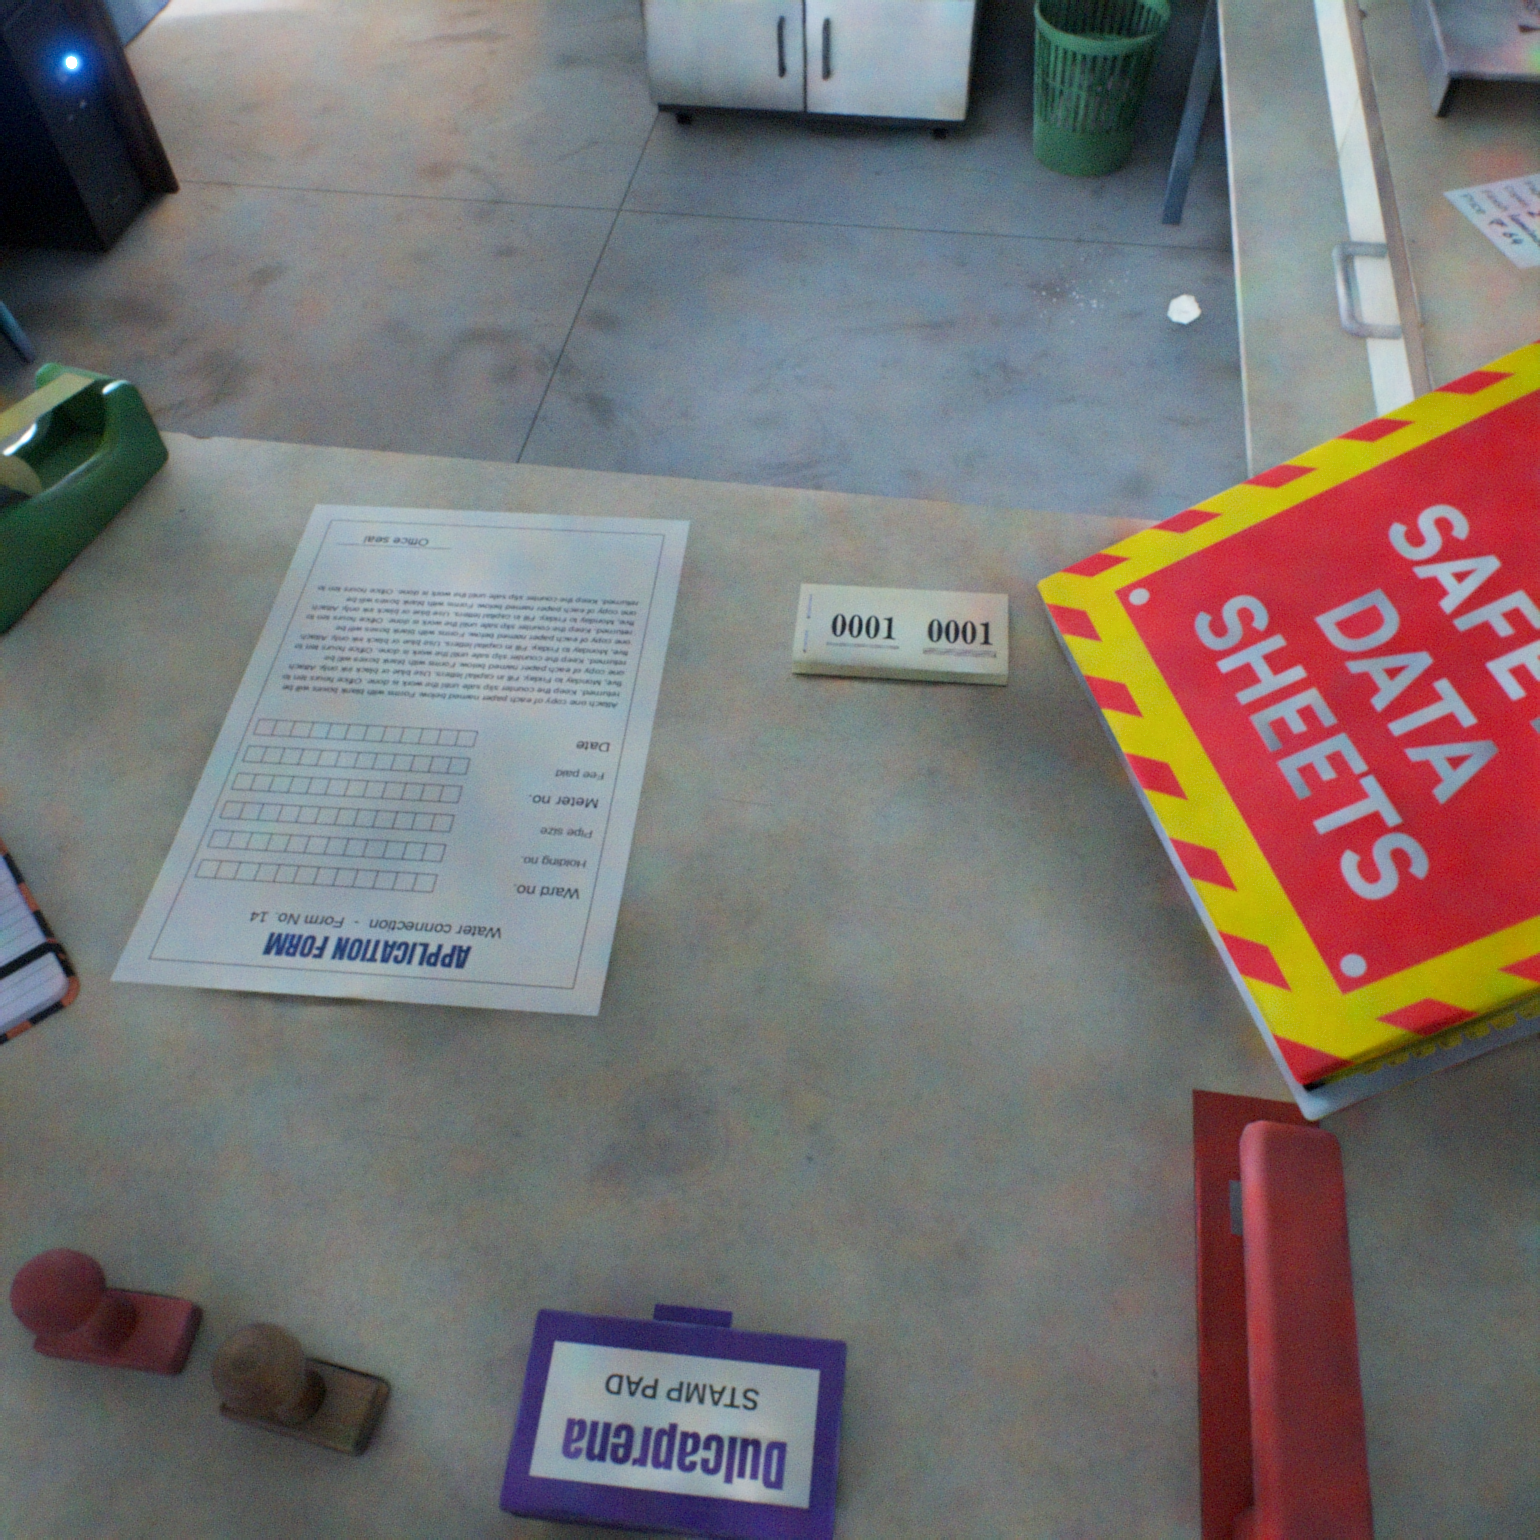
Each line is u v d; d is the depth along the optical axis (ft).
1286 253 5.387
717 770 2.086
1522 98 3.177
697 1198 1.694
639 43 9.381
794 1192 1.695
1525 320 2.685
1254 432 4.763
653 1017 1.842
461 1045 1.826
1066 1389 1.551
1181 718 1.865
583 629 2.264
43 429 2.447
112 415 2.400
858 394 7.082
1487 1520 1.462
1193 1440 1.516
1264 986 1.651
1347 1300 1.441
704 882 1.967
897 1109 1.755
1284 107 6.038
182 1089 1.800
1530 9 3.201
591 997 1.848
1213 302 7.462
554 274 7.793
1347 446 1.969
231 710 2.181
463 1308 1.623
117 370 7.380
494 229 8.082
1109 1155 1.711
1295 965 1.648
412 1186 1.713
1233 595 1.925
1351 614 1.840
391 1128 1.759
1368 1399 1.536
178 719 2.177
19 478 2.309
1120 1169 1.700
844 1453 1.519
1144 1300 1.607
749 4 7.858
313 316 7.620
